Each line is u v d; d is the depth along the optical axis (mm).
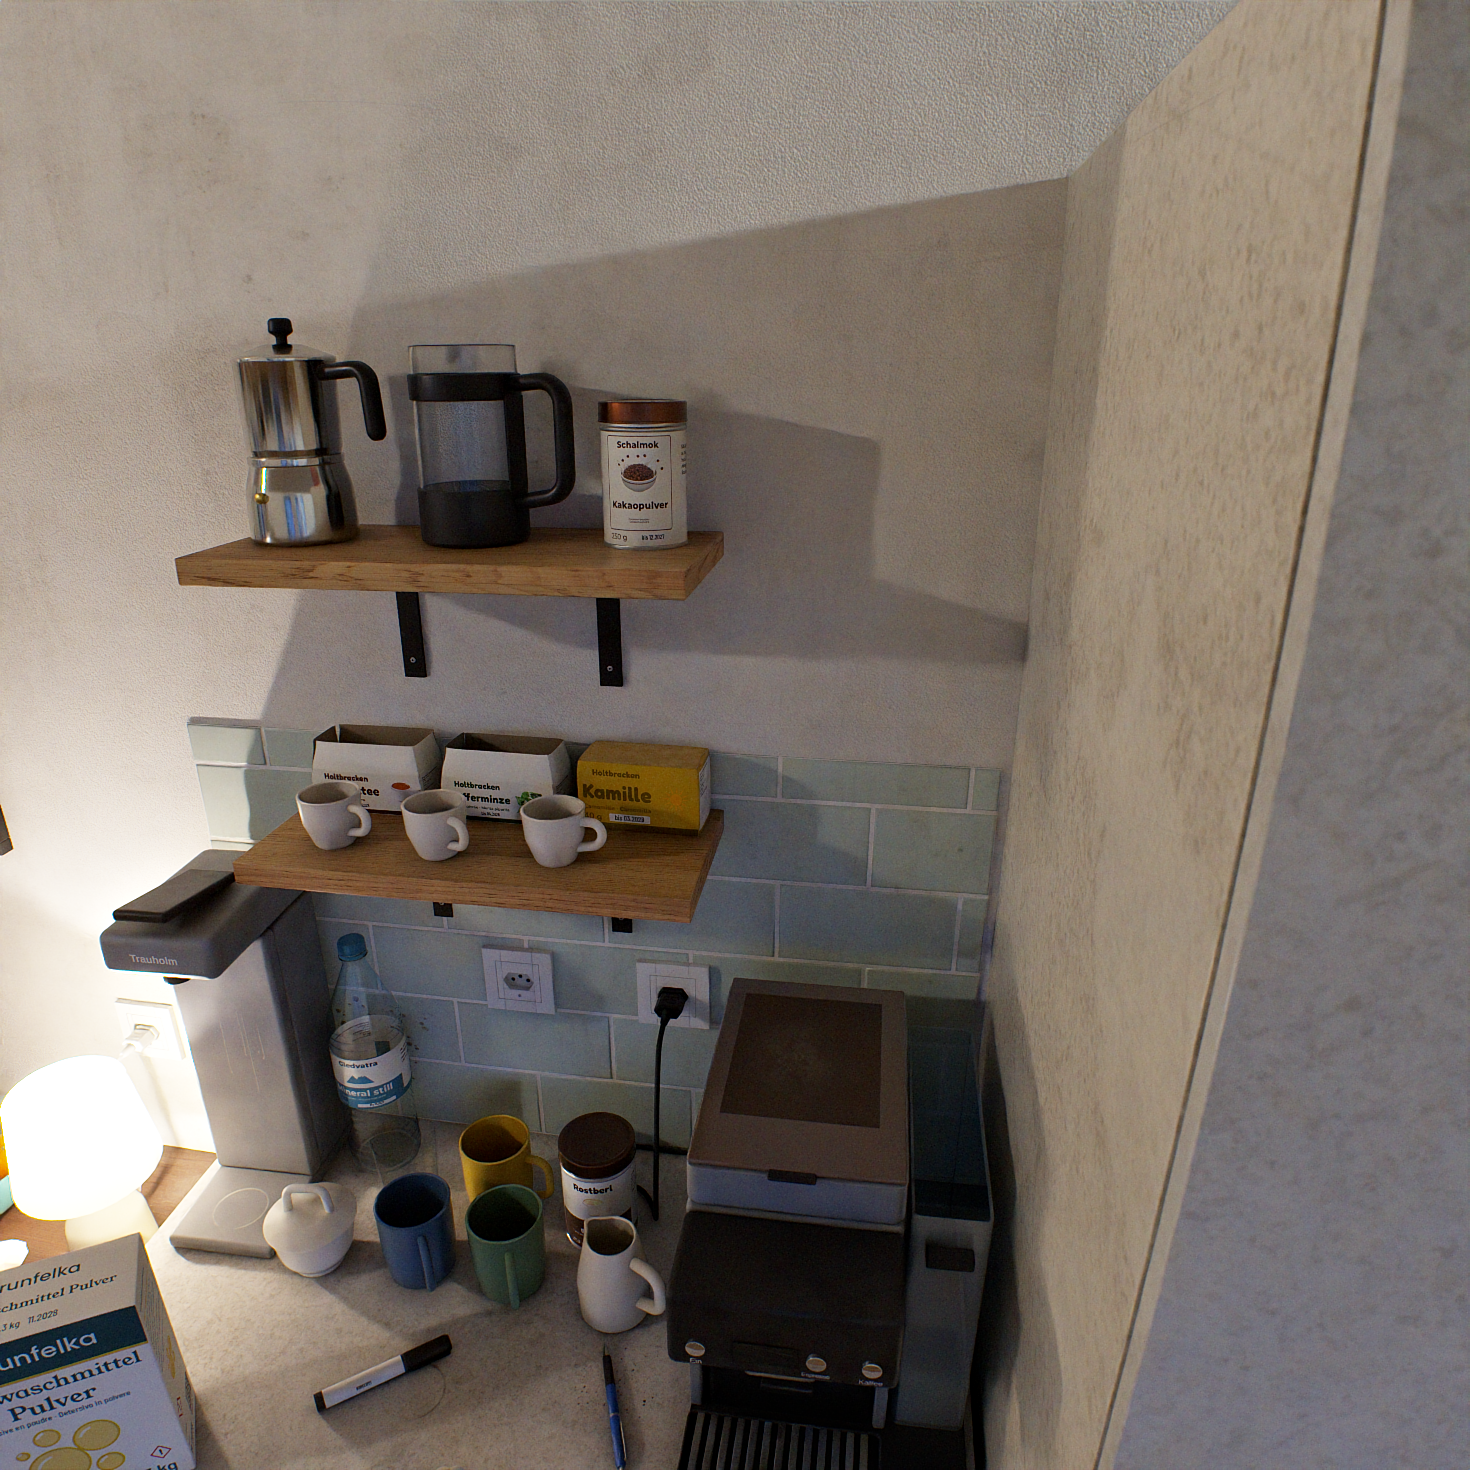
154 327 984
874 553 963
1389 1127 399
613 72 847
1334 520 322
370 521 1024
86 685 1146
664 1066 1211
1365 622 332
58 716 1167
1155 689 513
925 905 1083
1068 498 780
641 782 1002
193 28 878
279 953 1092
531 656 1051
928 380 900
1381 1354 443
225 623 1090
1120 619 595
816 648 1004
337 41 867
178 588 1083
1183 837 454
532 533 962
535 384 845
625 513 865
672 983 1155
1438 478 313
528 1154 1137
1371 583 327
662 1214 1157
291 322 963
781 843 1082
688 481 964
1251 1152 413
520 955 1173
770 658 1015
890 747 1030
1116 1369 496
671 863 961
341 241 929
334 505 903
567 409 850
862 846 1069
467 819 1049
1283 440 358
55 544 1086
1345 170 310
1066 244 829
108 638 1119
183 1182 1336
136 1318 786
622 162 872
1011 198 838
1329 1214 419
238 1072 1129
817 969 1131
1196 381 464
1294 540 345
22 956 1315
